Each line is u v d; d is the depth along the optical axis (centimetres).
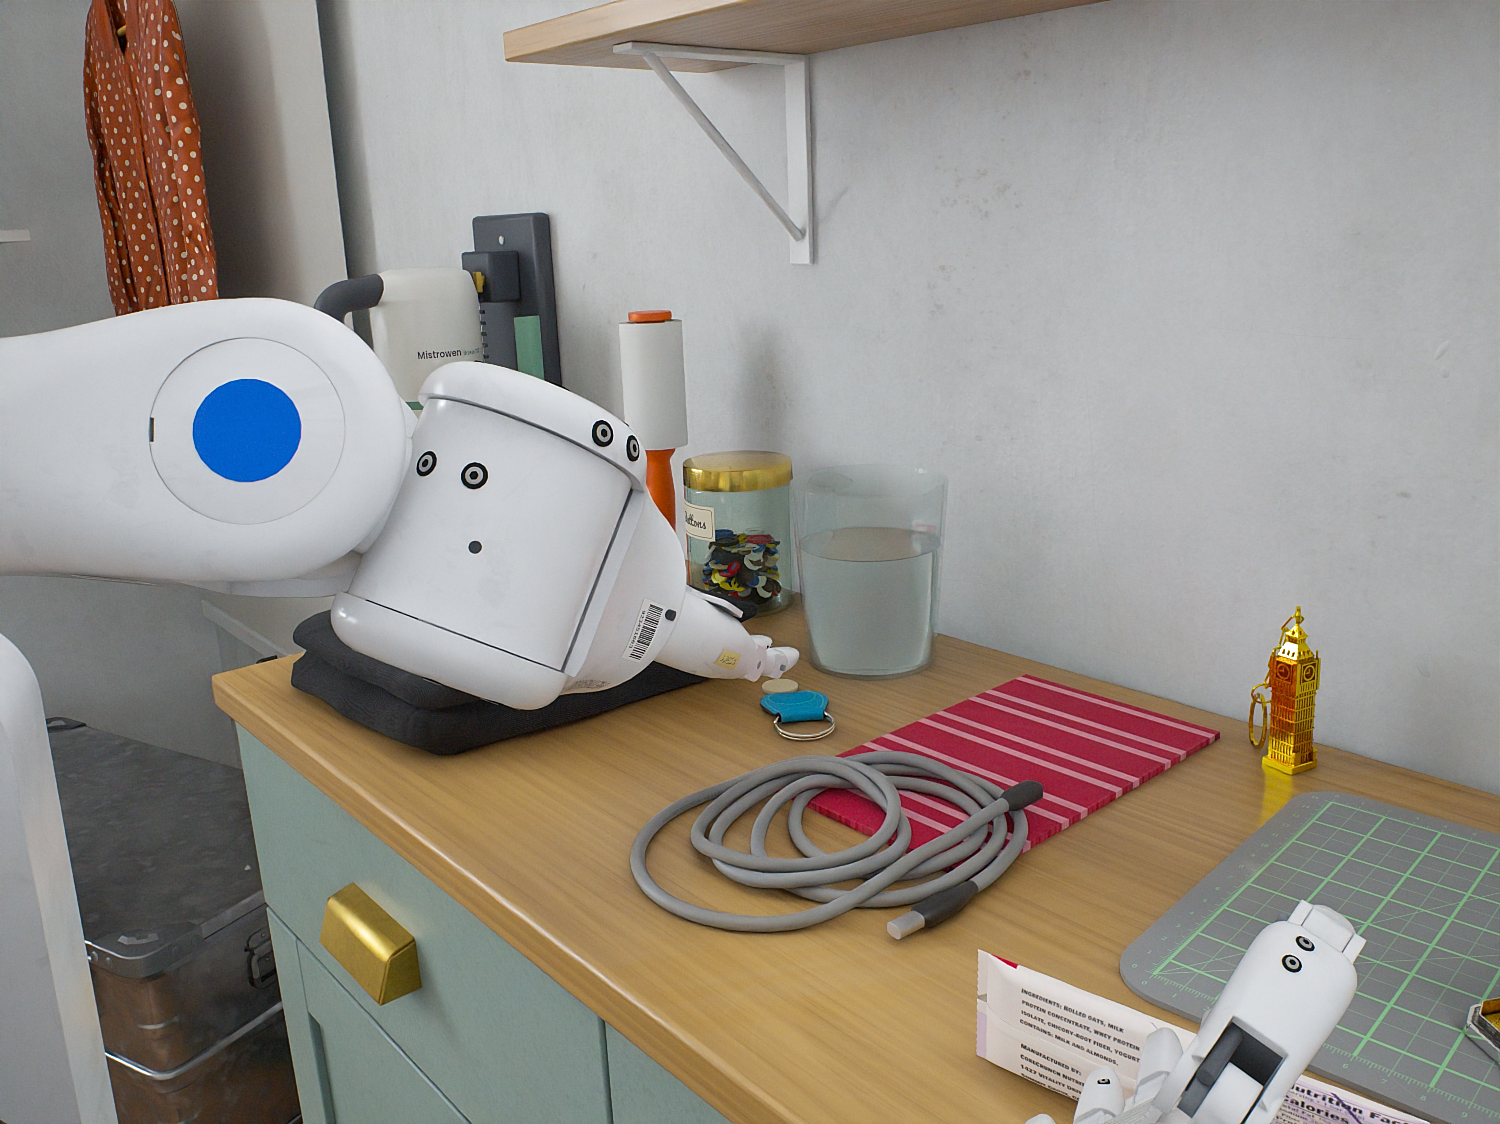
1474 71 57.0
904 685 79.0
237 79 164.5
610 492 38.9
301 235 158.2
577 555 38.2
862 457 93.4
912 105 82.9
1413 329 61.5
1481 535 61.0
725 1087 43.9
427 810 64.3
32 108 202.3
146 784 178.9
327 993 83.3
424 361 115.3
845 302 91.4
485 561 36.4
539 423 36.7
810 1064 43.8
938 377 86.0
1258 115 65.3
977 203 80.5
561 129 114.8
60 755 190.2
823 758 64.5
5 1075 30.0
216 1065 145.2
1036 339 79.1
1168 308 71.6
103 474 34.0
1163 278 71.5
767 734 72.3
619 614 42.6
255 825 88.3
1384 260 61.9
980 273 81.4
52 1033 30.2
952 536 88.1
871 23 75.6
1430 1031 43.6
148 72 156.1
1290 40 63.2
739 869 55.7
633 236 109.7
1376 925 50.2
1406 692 65.5
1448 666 63.5
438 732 69.0
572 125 113.4
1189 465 72.6
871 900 53.3
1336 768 65.0
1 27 197.2
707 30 76.0
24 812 28.9
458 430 37.1
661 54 82.2
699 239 102.8
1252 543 70.6
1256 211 66.4
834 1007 46.9
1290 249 65.4
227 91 168.1
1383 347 62.8
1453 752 64.2
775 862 55.2
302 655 89.0
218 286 186.7
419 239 140.9
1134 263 72.7
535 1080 59.2
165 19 150.3
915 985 48.1
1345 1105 34.8
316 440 34.8
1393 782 63.1
